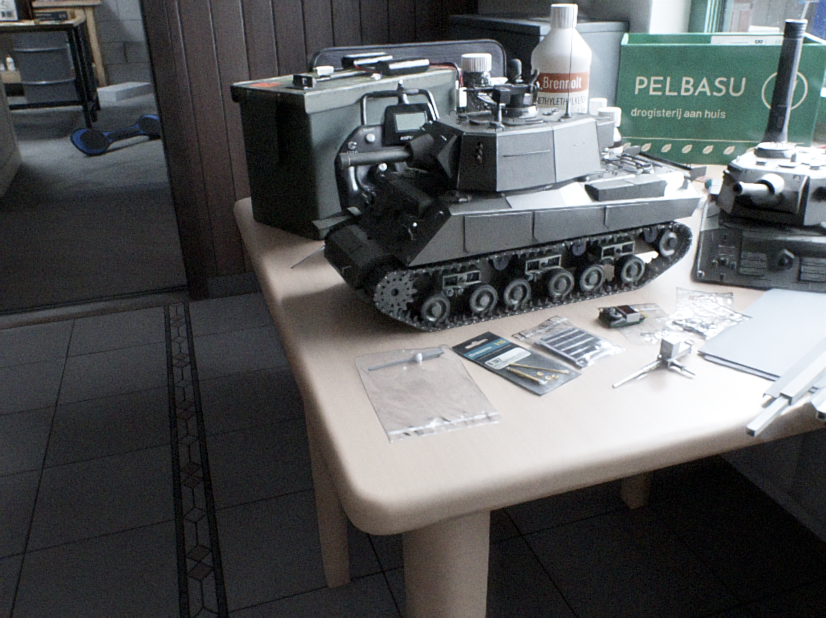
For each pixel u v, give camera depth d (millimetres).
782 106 1072
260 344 2338
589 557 1457
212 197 2558
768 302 746
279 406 1998
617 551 1470
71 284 2843
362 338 703
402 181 763
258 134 946
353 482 506
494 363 649
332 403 598
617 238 777
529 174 703
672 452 548
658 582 1393
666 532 1516
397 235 704
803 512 1348
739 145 1252
